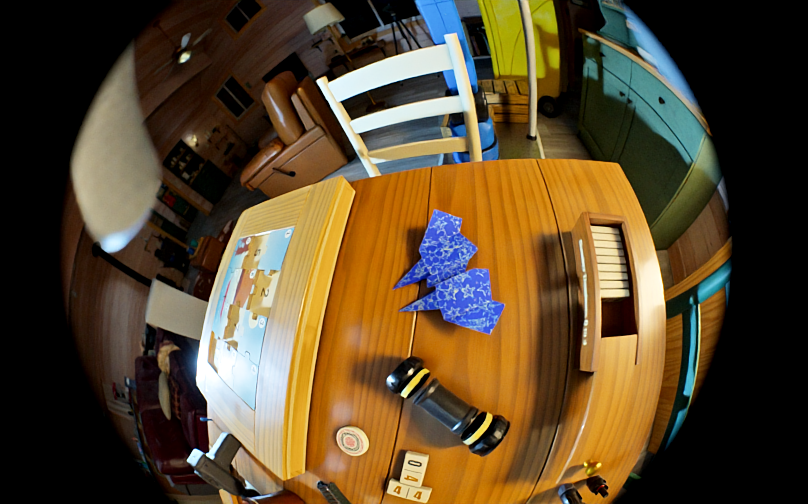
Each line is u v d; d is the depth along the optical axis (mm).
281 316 234
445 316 198
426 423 162
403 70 364
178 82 1378
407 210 292
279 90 1014
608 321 126
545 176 229
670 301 101
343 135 2140
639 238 134
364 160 629
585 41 336
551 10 349
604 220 140
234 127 3765
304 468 159
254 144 3985
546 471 80
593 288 125
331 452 171
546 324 163
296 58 2284
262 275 300
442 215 236
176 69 1156
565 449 86
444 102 414
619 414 57
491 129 626
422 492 112
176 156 2577
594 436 62
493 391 155
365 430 177
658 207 327
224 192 3751
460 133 664
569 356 137
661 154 232
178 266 2815
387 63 354
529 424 122
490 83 870
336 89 433
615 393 72
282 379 192
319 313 255
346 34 1931
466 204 259
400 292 242
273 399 183
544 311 169
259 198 2360
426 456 138
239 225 419
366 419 184
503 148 859
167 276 2651
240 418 184
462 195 268
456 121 619
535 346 158
